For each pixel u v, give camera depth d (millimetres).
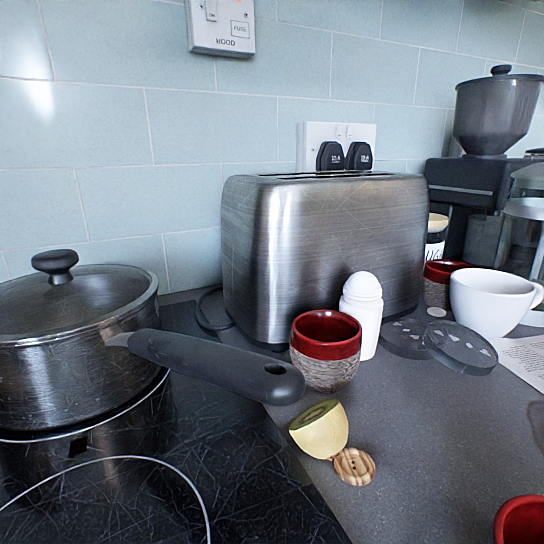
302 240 343
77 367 262
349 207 356
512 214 431
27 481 231
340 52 551
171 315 463
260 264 349
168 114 465
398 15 579
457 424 284
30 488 226
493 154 583
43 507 214
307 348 304
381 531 205
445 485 232
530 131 847
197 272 556
